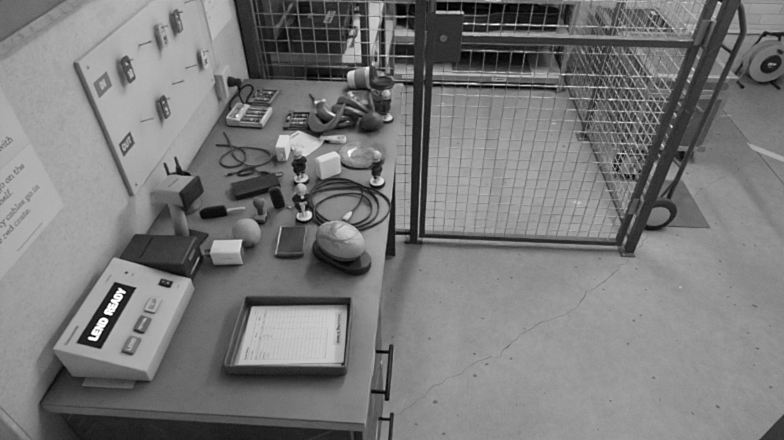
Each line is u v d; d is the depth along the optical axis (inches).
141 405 38.41
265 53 82.76
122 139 47.10
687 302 91.47
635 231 96.86
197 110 63.51
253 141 65.50
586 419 75.05
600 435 73.25
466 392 78.28
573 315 89.28
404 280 95.34
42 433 39.18
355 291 46.78
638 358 82.80
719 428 74.04
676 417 75.29
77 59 41.17
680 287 94.11
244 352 41.53
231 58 73.83
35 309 37.93
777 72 149.50
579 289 93.73
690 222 107.12
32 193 37.02
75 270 42.17
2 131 34.16
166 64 54.48
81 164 42.37
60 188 40.02
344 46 84.52
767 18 149.97
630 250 100.08
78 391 39.27
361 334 43.23
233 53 74.51
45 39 37.81
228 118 67.42
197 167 61.24
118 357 39.01
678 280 95.39
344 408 38.24
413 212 97.19
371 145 64.26
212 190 57.92
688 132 117.31
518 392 78.28
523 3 141.60
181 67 57.83
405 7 154.31
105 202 45.80
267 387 39.53
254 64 79.67
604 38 73.99
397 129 67.69
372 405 49.81
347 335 41.75
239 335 42.93
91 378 39.97
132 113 48.53
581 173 120.49
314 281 47.68
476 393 78.15
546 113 141.36
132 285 43.58
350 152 63.40
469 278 95.73
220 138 66.02
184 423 39.71
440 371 80.99
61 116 39.80
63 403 38.53
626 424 74.48
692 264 98.46
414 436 73.13
